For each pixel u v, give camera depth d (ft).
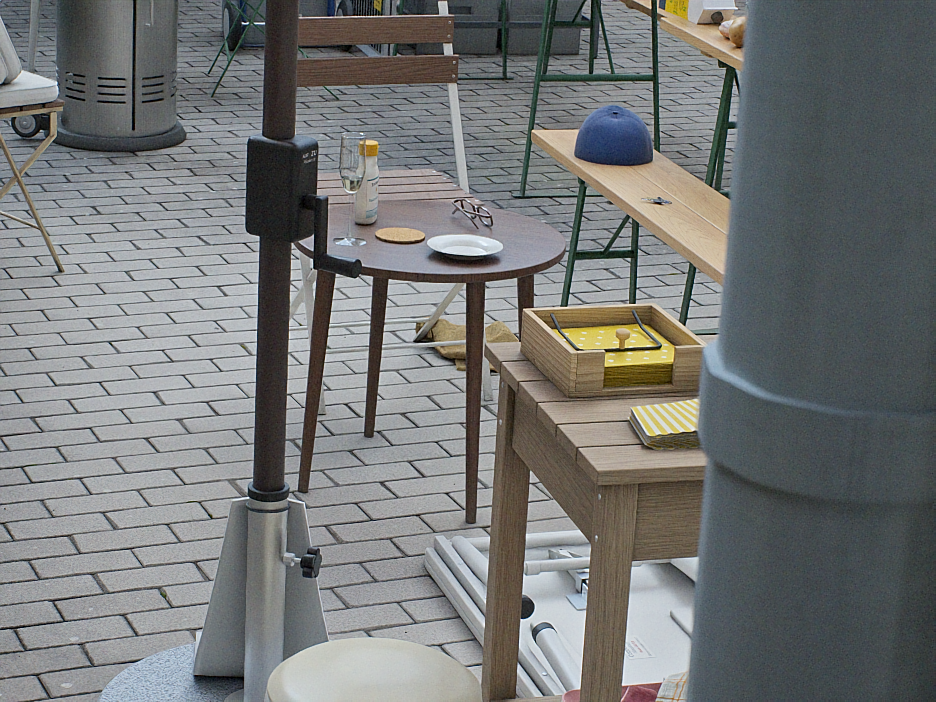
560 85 28.803
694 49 31.584
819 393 2.354
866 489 2.359
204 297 19.627
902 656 2.444
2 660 12.947
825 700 2.447
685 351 10.140
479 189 23.625
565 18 30.570
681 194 17.497
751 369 2.403
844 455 2.347
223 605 12.033
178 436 16.442
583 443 9.515
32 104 19.545
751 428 2.391
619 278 20.867
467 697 9.917
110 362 17.896
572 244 18.826
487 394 17.508
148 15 24.125
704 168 25.012
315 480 15.783
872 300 2.312
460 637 13.547
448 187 17.593
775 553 2.423
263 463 11.575
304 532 11.868
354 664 10.005
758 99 2.342
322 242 11.152
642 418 9.668
